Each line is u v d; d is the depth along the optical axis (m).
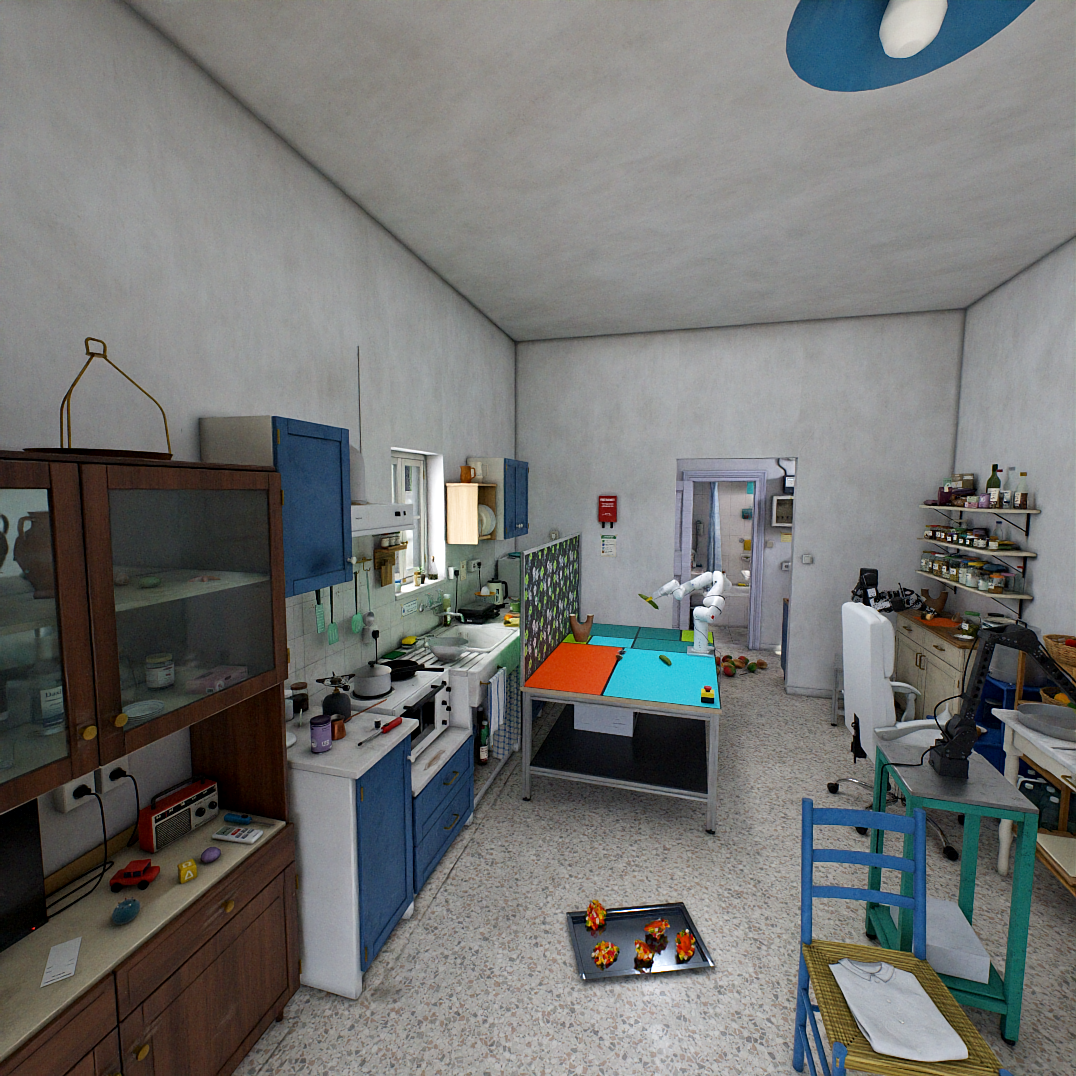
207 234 1.928
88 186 1.546
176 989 1.418
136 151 1.676
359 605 2.882
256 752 1.833
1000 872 2.600
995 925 2.298
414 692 2.541
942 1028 1.379
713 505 7.301
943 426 4.420
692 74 1.905
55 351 1.478
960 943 1.906
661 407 5.010
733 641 6.638
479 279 3.762
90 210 1.553
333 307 2.617
